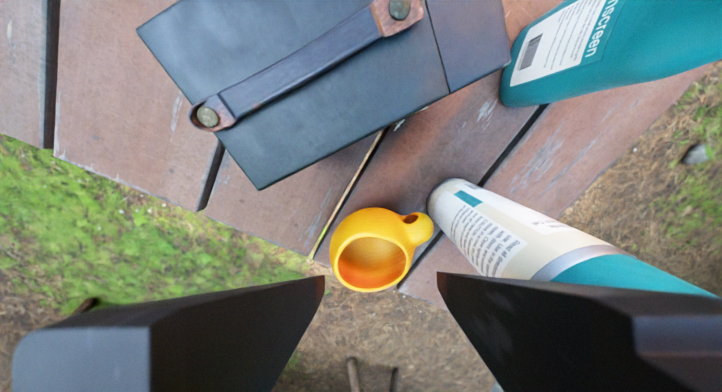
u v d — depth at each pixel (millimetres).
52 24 147
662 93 200
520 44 161
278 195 208
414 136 196
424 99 83
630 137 215
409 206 226
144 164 186
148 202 939
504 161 215
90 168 184
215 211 209
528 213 121
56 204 907
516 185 227
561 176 227
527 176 223
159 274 1094
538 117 200
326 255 242
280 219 219
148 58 157
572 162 221
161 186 195
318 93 79
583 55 115
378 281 194
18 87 157
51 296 1093
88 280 1073
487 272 120
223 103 76
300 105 80
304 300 81
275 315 64
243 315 51
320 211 219
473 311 69
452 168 213
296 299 76
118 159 183
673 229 1278
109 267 1055
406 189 218
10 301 1085
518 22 167
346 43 71
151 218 969
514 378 52
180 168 190
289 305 71
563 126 205
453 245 252
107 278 1077
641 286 67
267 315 60
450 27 74
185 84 74
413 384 1734
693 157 1043
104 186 893
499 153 210
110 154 181
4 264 997
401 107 84
